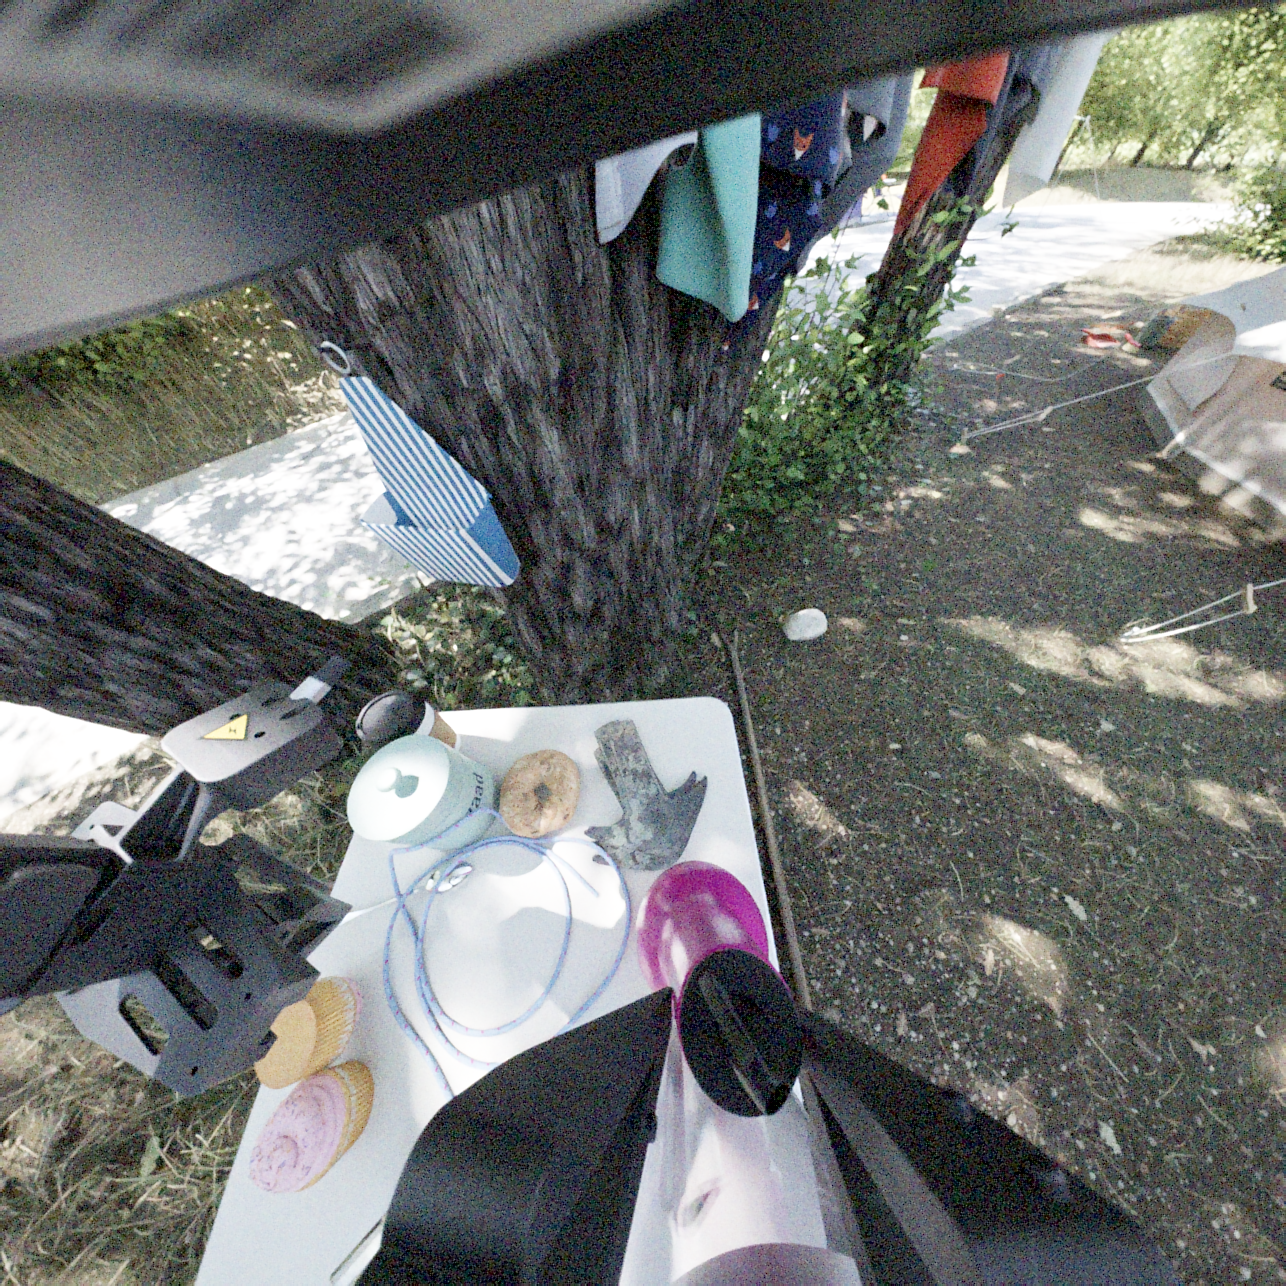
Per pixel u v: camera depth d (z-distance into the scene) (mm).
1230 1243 498
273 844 857
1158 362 2600
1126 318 3285
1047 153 1215
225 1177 569
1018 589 1356
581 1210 58
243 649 845
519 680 1280
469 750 421
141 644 696
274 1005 129
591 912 319
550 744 418
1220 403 1603
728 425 964
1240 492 1528
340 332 373
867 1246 51
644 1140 70
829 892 851
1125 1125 595
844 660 1228
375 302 332
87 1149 520
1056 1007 693
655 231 483
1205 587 1295
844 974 763
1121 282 4153
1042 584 1360
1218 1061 623
